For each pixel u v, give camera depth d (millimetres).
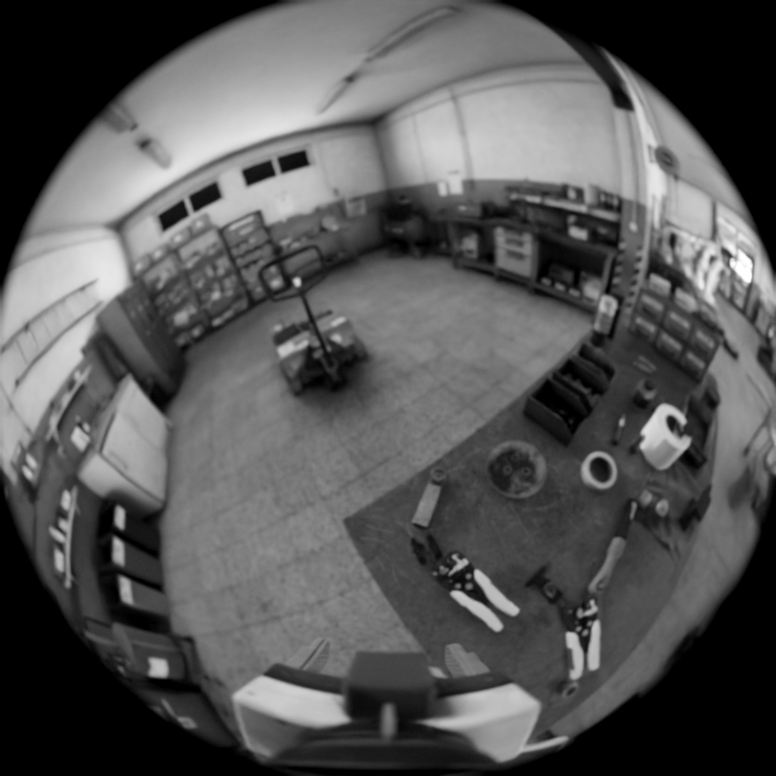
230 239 3760
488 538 442
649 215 1098
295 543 1249
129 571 686
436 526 490
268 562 1162
